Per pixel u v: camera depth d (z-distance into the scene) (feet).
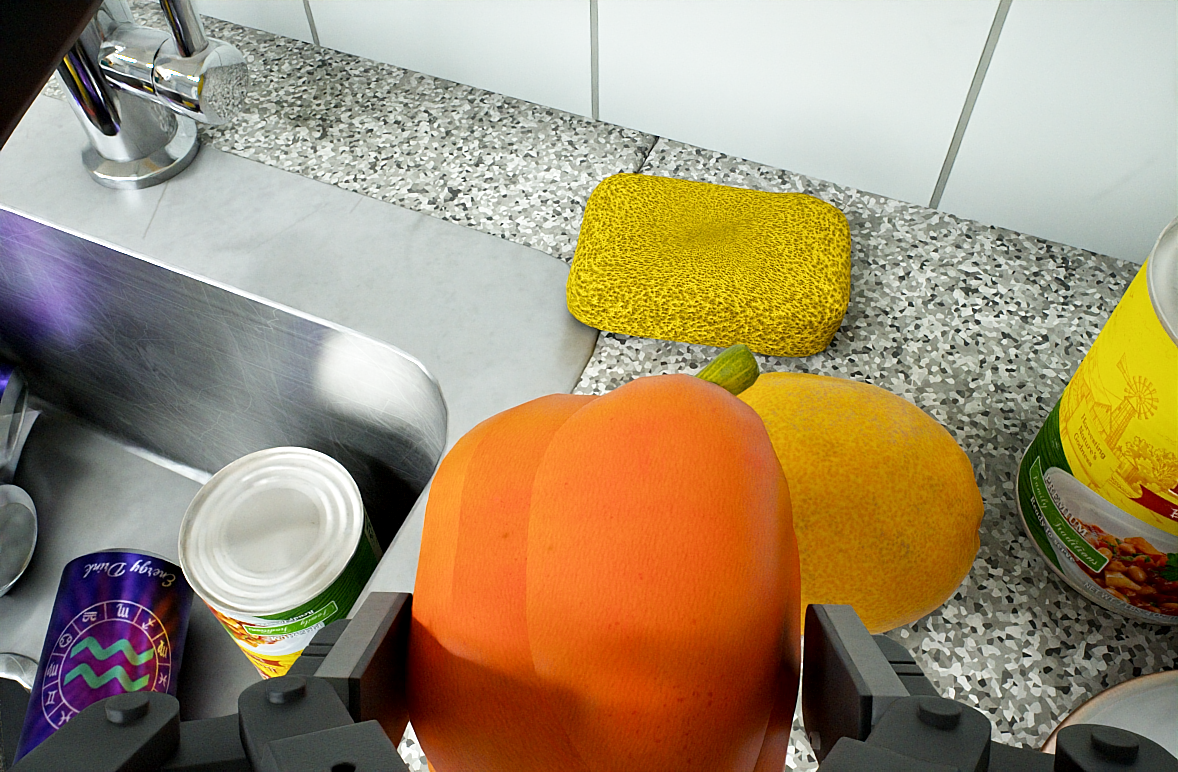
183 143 1.433
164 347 1.501
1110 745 0.373
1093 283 1.237
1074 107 1.135
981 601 1.003
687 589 0.481
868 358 1.187
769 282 1.131
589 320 1.204
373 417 1.370
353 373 1.309
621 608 0.477
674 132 1.420
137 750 0.375
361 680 0.447
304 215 1.368
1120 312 0.861
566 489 0.525
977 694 0.949
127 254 1.349
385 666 0.495
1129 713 0.769
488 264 1.297
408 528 1.076
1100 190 1.199
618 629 0.472
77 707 1.350
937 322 1.213
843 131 1.295
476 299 1.263
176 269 1.323
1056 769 0.385
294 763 0.334
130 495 1.768
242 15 1.633
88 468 1.806
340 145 1.461
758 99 1.315
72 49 1.257
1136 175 1.164
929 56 1.166
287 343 1.329
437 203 1.379
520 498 0.534
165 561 1.514
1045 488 0.994
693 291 1.135
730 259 1.154
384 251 1.321
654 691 0.464
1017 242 1.283
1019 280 1.246
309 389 1.393
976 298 1.232
